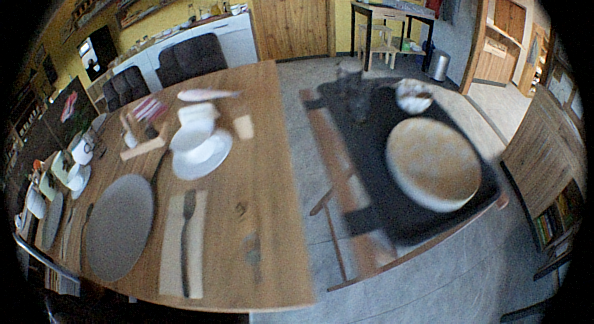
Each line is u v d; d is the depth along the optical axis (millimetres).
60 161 379
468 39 1340
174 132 501
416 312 677
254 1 1773
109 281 213
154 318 347
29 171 653
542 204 537
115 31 1462
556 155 388
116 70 1544
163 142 467
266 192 352
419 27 2101
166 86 917
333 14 1999
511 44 1317
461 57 1584
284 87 2020
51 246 244
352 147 376
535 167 639
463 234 875
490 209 916
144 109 619
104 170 445
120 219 322
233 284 253
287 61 2475
